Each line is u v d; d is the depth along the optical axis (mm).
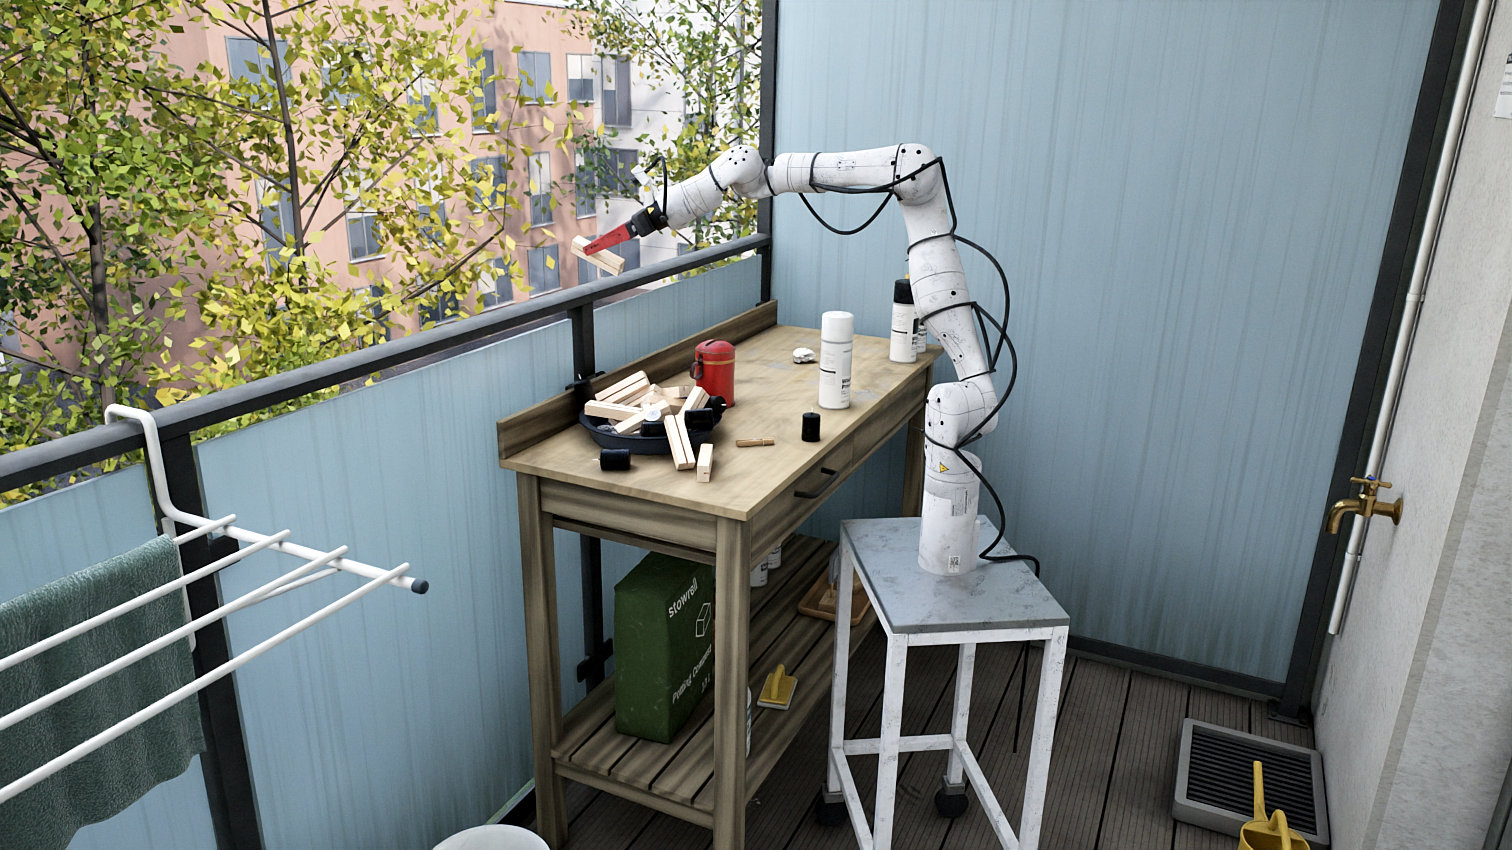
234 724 1397
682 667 1996
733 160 1815
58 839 1042
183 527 1277
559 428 1915
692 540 1686
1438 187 2025
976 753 2384
